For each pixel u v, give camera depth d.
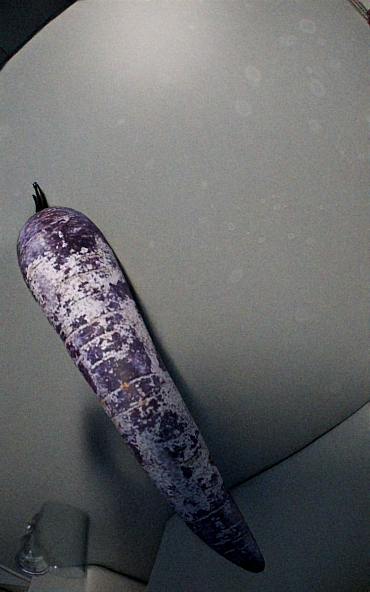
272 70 0.145
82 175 0.170
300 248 0.180
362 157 0.159
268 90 0.150
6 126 0.159
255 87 0.150
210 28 0.138
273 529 0.178
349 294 0.188
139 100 0.155
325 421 0.226
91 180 0.170
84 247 0.142
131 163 0.167
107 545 0.313
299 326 0.197
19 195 0.174
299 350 0.203
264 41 0.139
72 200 0.174
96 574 0.319
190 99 0.154
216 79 0.149
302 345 0.202
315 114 0.152
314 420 0.225
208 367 0.208
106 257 0.148
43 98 0.154
